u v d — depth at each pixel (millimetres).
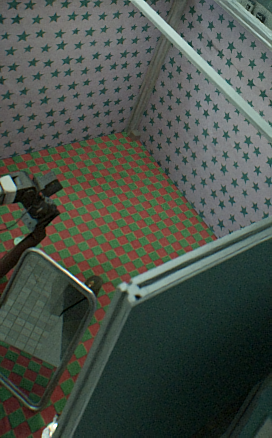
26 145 2429
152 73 2612
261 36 2160
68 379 1794
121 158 2632
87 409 1149
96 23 2272
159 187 2569
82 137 2627
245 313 1471
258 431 783
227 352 1562
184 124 2548
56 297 1641
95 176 2485
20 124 2336
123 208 2396
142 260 2223
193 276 1118
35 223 1875
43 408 1679
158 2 2423
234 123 2335
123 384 1200
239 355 1657
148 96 2691
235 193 2360
